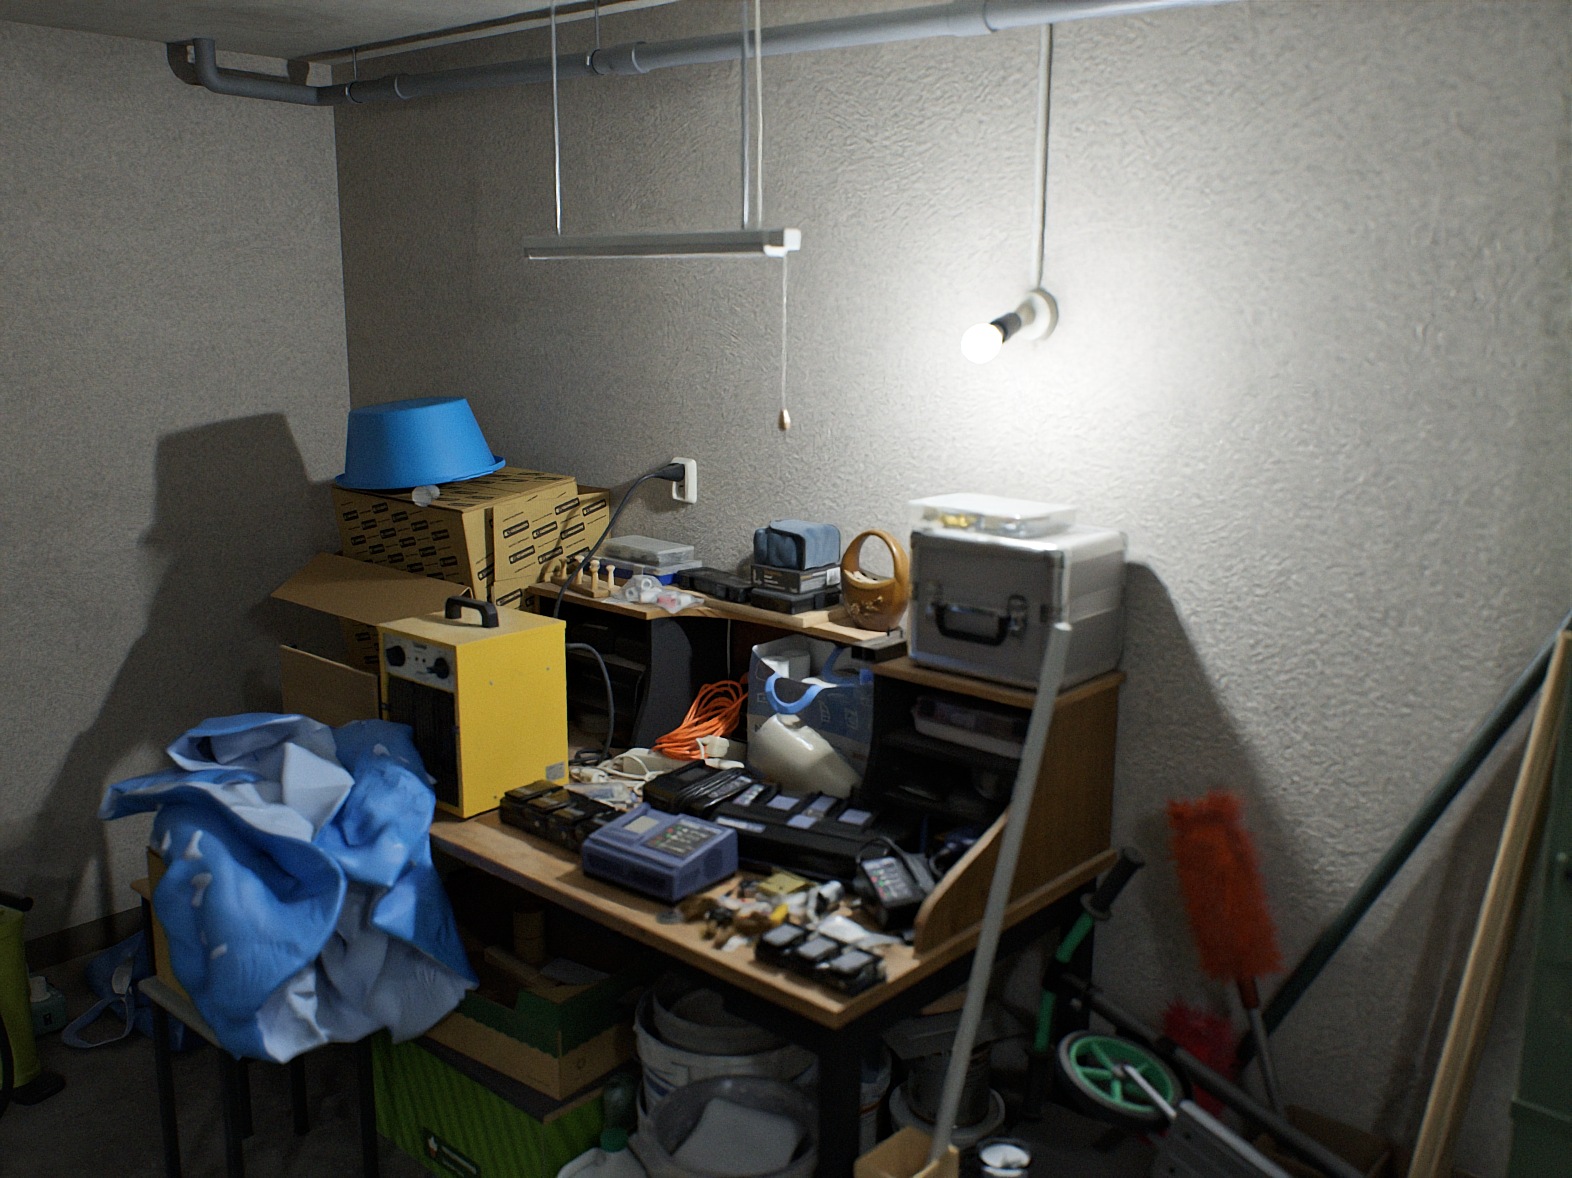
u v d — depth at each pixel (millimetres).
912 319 2724
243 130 3756
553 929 3098
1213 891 2304
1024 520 2385
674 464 3174
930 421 2732
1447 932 2214
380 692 3041
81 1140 2939
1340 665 2264
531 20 3238
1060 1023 2627
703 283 3083
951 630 2425
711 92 2984
